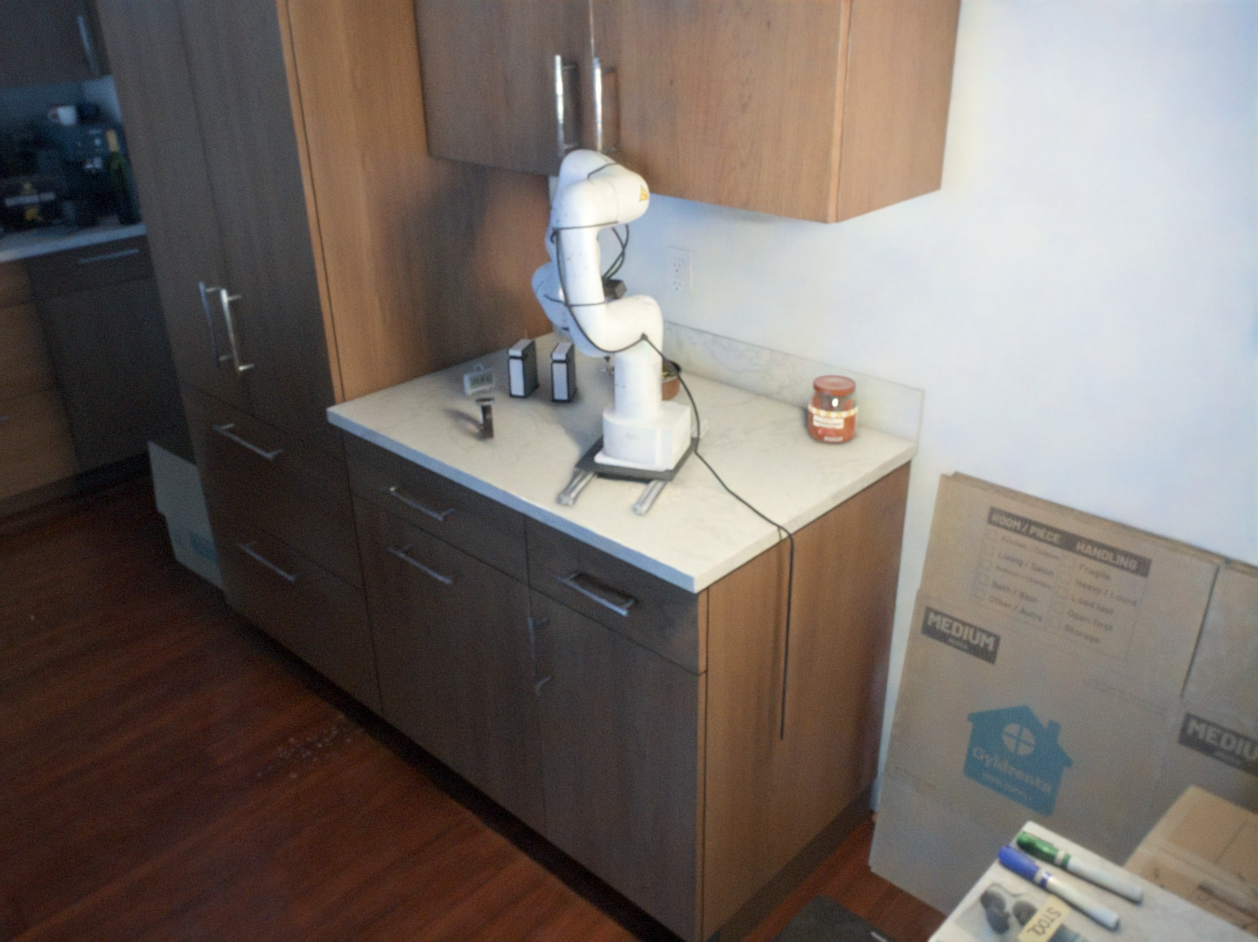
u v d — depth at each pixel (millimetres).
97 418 3815
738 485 1851
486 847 2341
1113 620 1791
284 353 2299
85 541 3594
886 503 2006
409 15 2077
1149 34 1518
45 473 3740
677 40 1674
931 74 1680
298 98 1964
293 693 2839
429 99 2136
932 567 2005
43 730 2722
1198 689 1721
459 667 2230
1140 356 1676
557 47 1852
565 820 2140
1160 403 1679
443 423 2116
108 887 2260
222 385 2570
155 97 2314
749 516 1751
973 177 1766
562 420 2118
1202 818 1509
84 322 3687
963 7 1685
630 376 1817
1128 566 1755
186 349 2645
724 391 2239
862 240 1948
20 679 2916
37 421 3669
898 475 2009
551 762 2102
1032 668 1910
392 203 2173
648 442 1834
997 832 2032
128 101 2409
